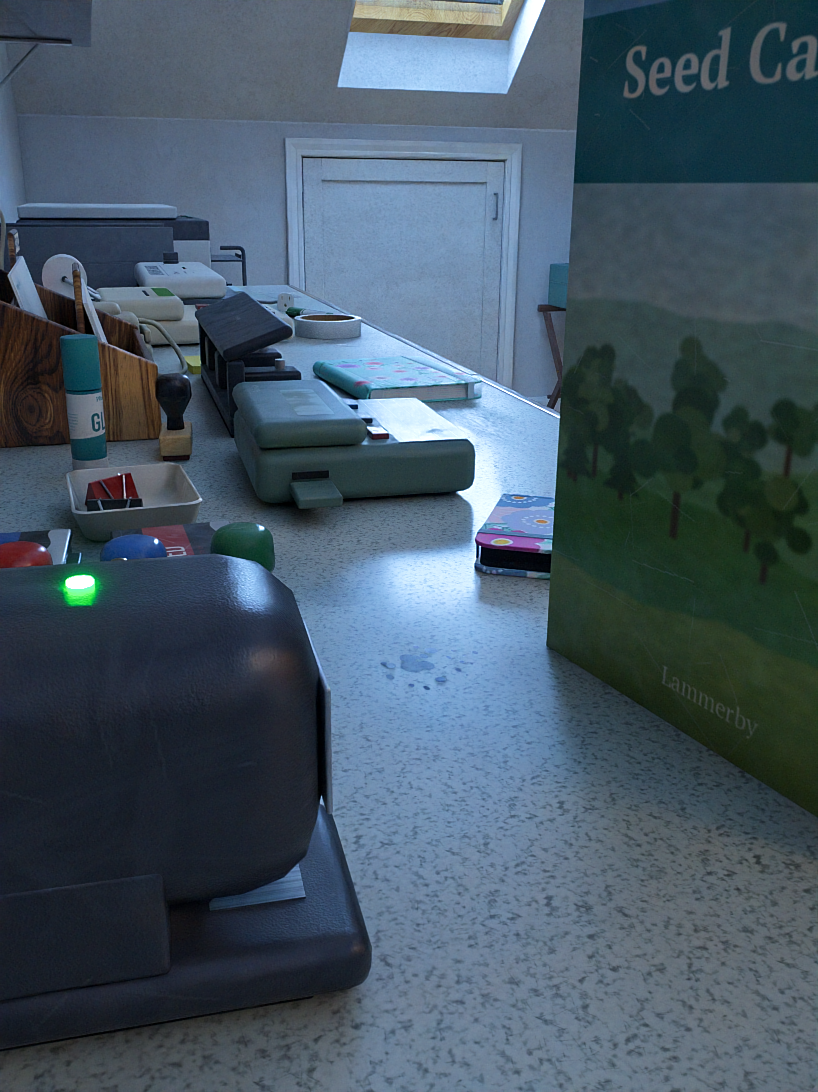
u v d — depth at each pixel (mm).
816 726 335
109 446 820
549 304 4330
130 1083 237
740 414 344
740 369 341
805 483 324
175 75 3594
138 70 3545
